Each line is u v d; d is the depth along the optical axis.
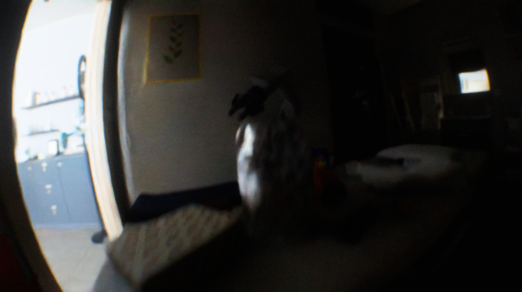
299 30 1.999
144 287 0.181
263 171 0.369
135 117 1.465
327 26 2.178
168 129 1.580
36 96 1.336
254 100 0.745
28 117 1.340
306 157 0.389
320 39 2.107
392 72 2.659
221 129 1.751
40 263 0.313
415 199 0.452
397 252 0.280
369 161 1.058
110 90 1.339
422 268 0.577
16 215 0.273
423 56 2.260
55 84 1.496
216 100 1.721
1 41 0.187
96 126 1.131
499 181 1.343
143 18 1.402
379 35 2.542
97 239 1.264
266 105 1.897
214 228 0.328
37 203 1.171
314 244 0.349
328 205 0.510
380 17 2.574
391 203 0.464
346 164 0.928
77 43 1.563
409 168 0.526
